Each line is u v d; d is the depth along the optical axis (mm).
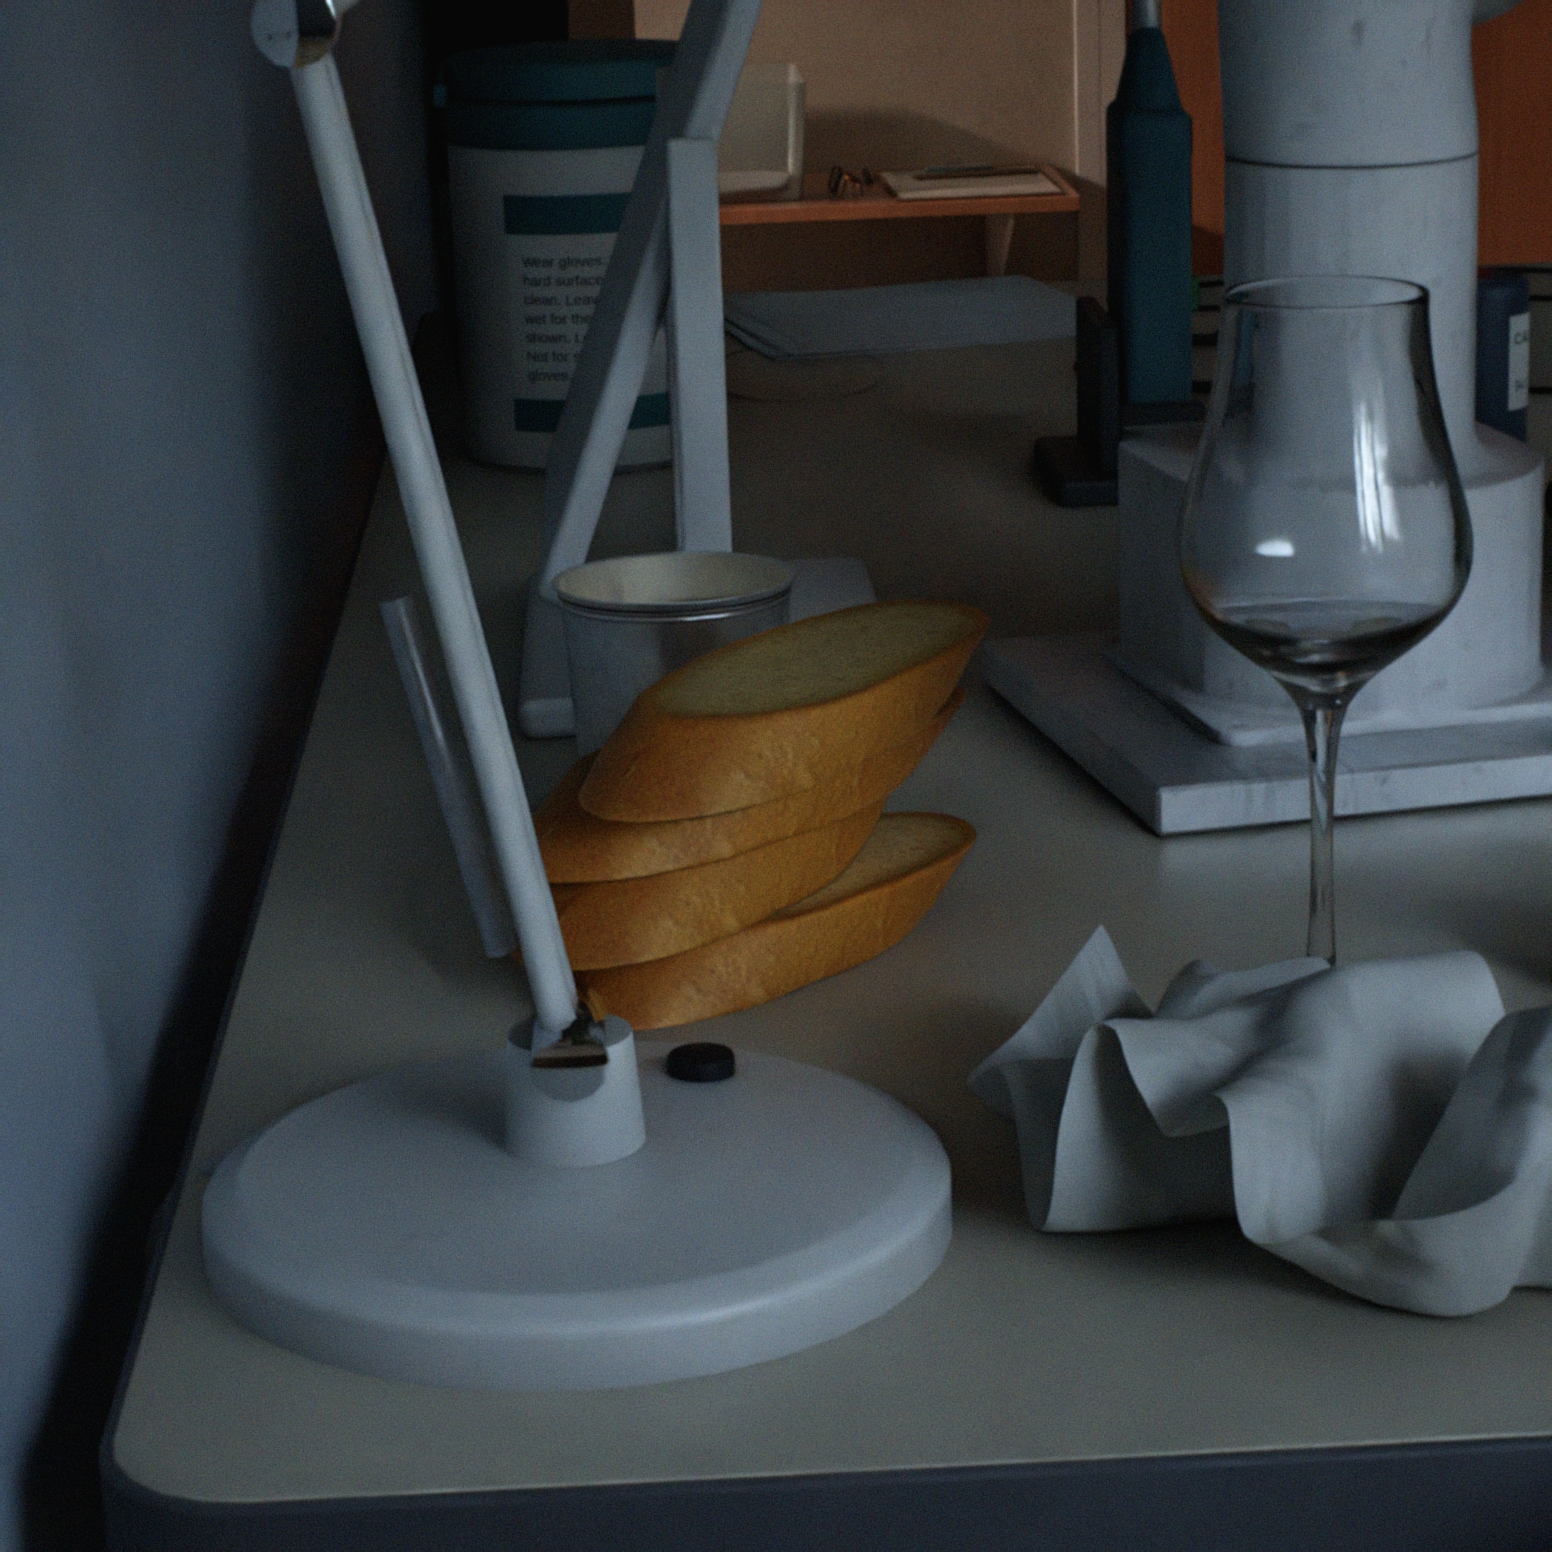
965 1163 897
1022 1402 772
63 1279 862
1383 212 1165
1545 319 2007
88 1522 881
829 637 1056
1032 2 5385
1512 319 1602
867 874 1051
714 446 1222
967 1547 749
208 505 1225
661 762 979
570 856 990
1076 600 1436
